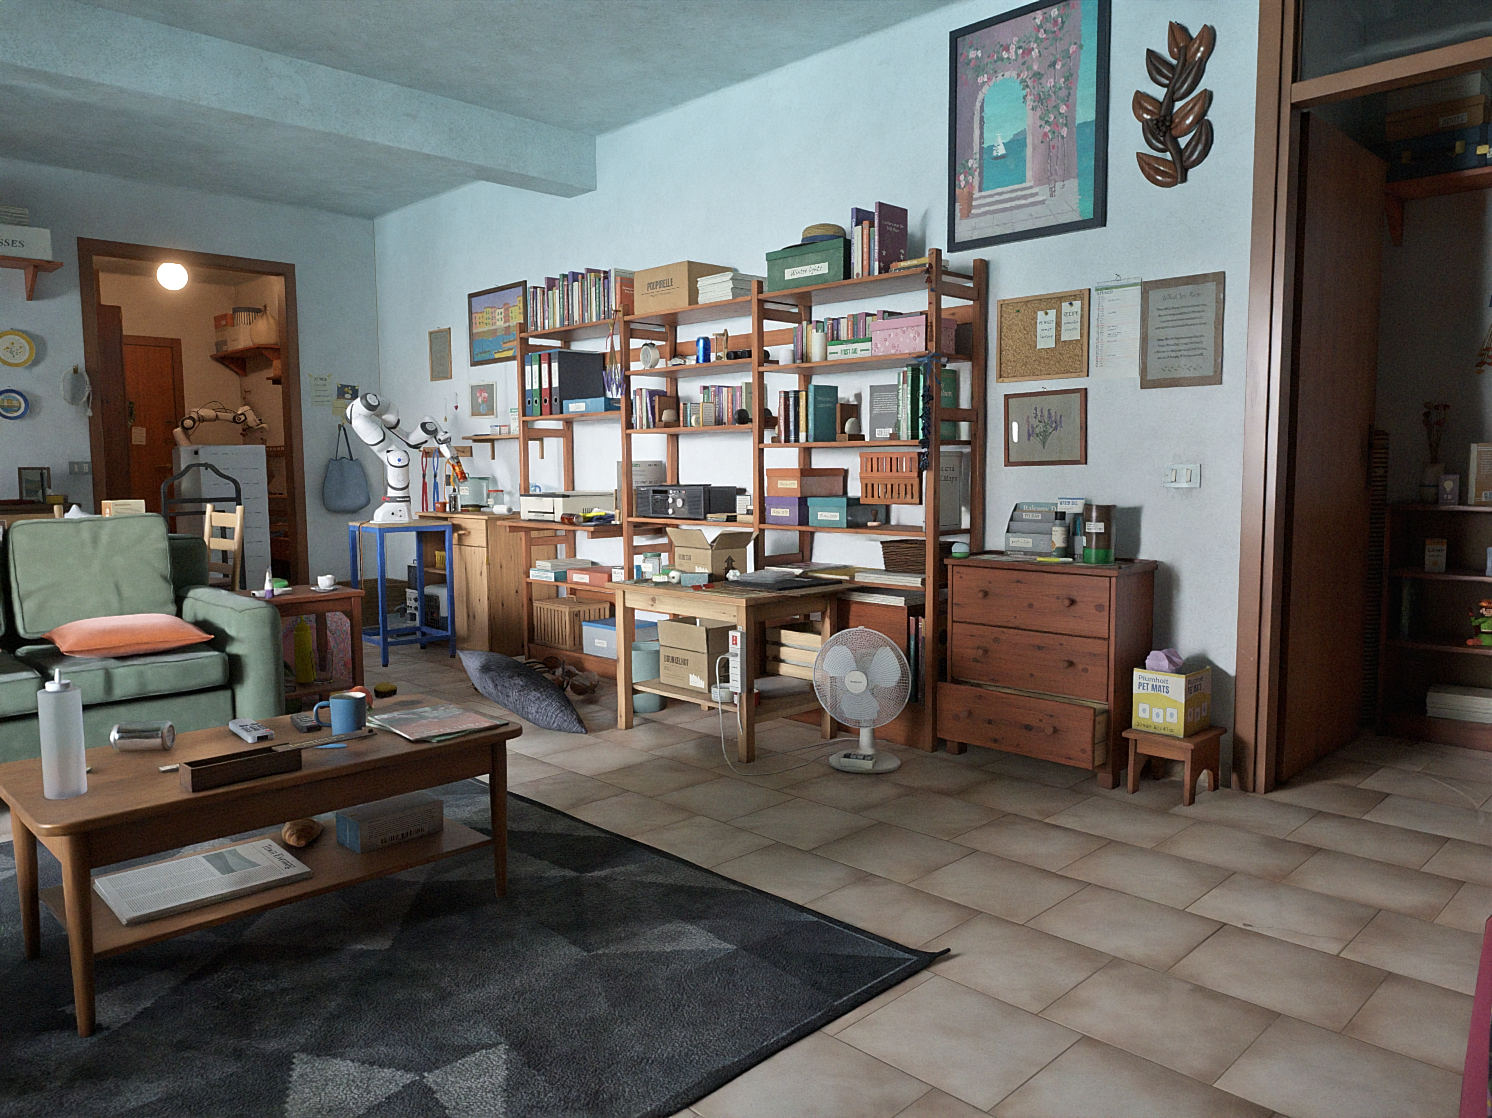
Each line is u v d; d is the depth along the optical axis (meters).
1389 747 3.872
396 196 6.682
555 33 4.171
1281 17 3.135
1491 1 3.855
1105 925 2.408
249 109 4.291
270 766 2.153
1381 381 4.189
